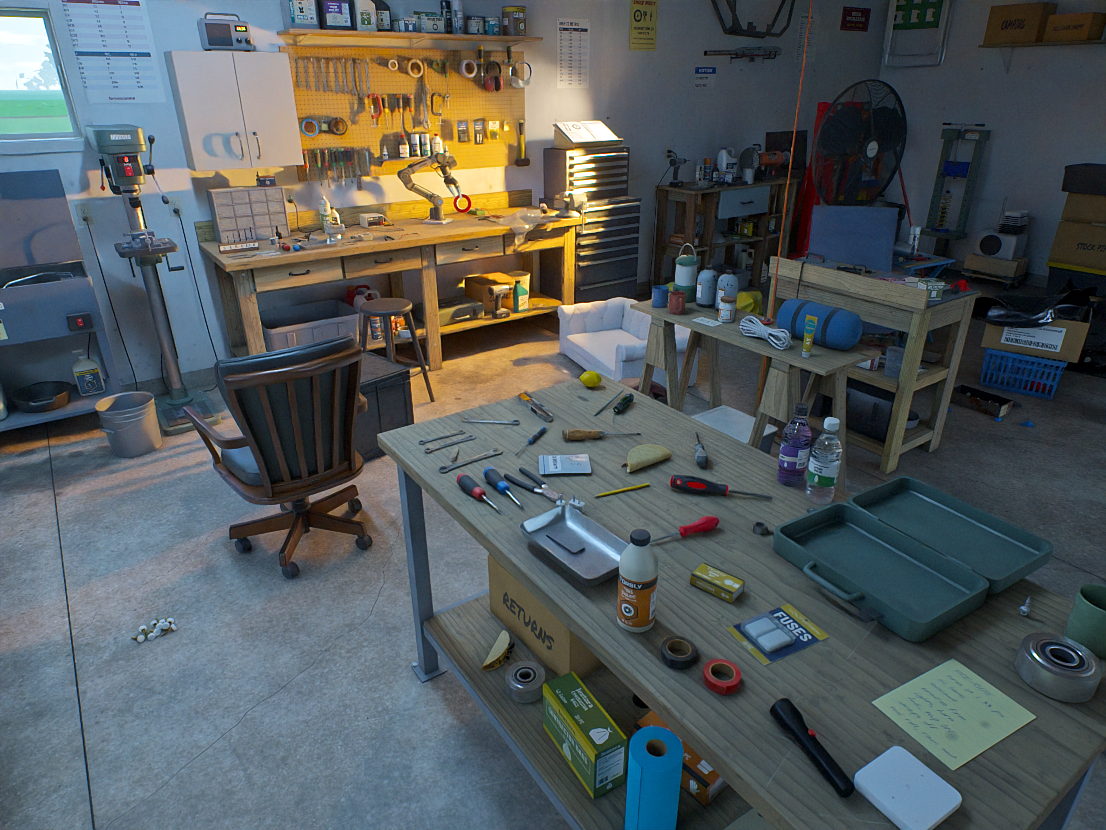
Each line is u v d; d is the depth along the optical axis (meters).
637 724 1.773
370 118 4.580
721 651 1.226
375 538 3.021
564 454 1.881
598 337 4.874
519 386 4.529
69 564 2.869
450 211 5.123
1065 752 1.038
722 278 3.380
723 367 4.810
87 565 2.863
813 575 1.352
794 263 3.607
